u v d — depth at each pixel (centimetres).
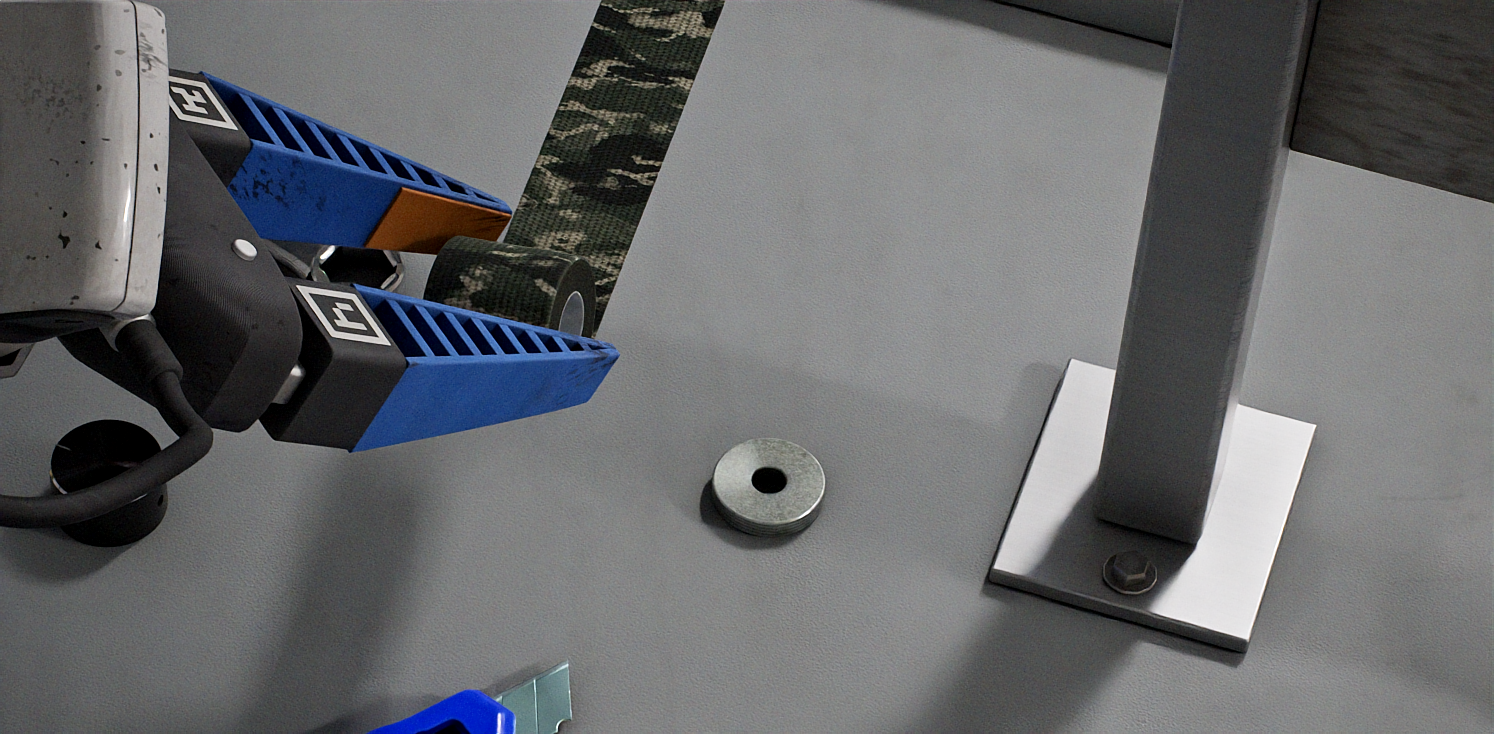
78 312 88.9
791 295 123.5
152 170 88.7
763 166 126.8
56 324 90.2
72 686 113.1
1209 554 117.3
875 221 125.6
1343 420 121.5
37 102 88.7
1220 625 115.7
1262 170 106.8
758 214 125.5
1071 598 116.4
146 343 95.2
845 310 123.2
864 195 126.2
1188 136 106.8
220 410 97.1
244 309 96.2
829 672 114.8
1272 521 118.2
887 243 125.0
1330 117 108.0
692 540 117.5
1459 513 119.5
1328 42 106.3
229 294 96.2
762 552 117.3
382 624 115.0
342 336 98.3
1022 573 116.5
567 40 129.7
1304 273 125.1
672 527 117.7
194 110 103.1
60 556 115.9
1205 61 104.9
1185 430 114.2
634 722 113.4
